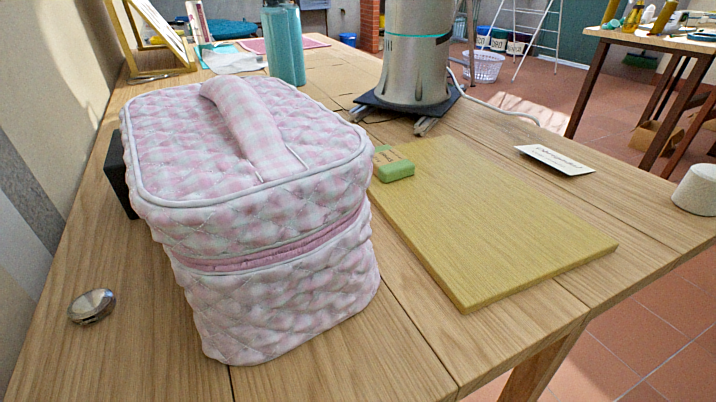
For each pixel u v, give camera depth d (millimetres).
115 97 781
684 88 1619
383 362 257
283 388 242
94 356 263
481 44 5115
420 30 568
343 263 248
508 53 4719
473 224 373
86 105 630
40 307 301
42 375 251
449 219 381
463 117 663
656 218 398
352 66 987
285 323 244
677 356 1129
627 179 470
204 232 177
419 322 285
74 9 736
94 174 493
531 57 4679
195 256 191
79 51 684
